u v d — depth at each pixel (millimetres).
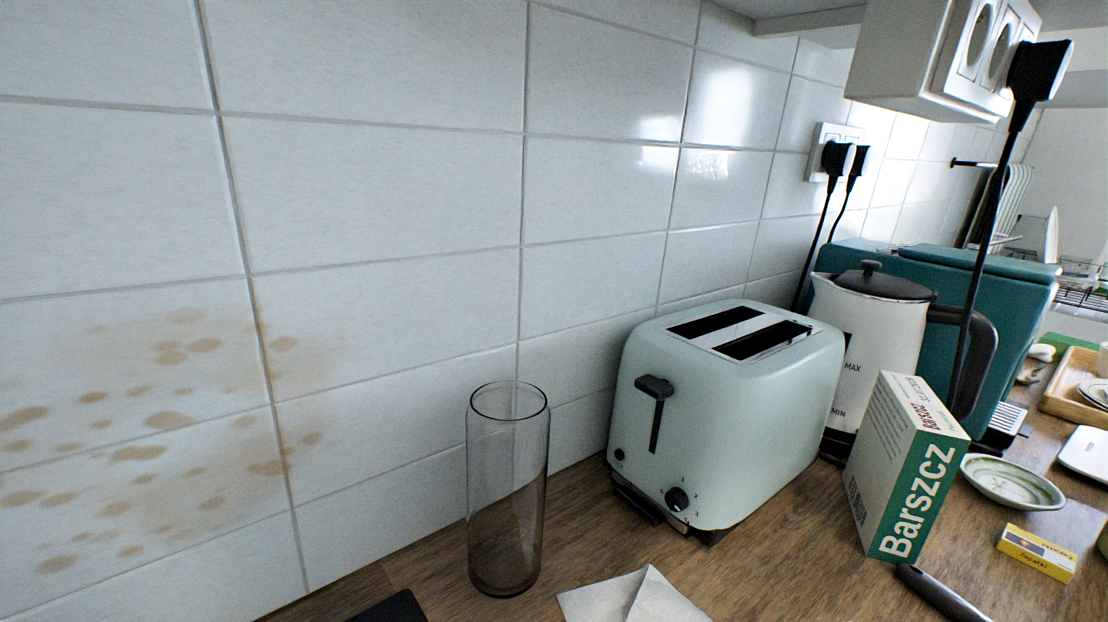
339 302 324
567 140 401
